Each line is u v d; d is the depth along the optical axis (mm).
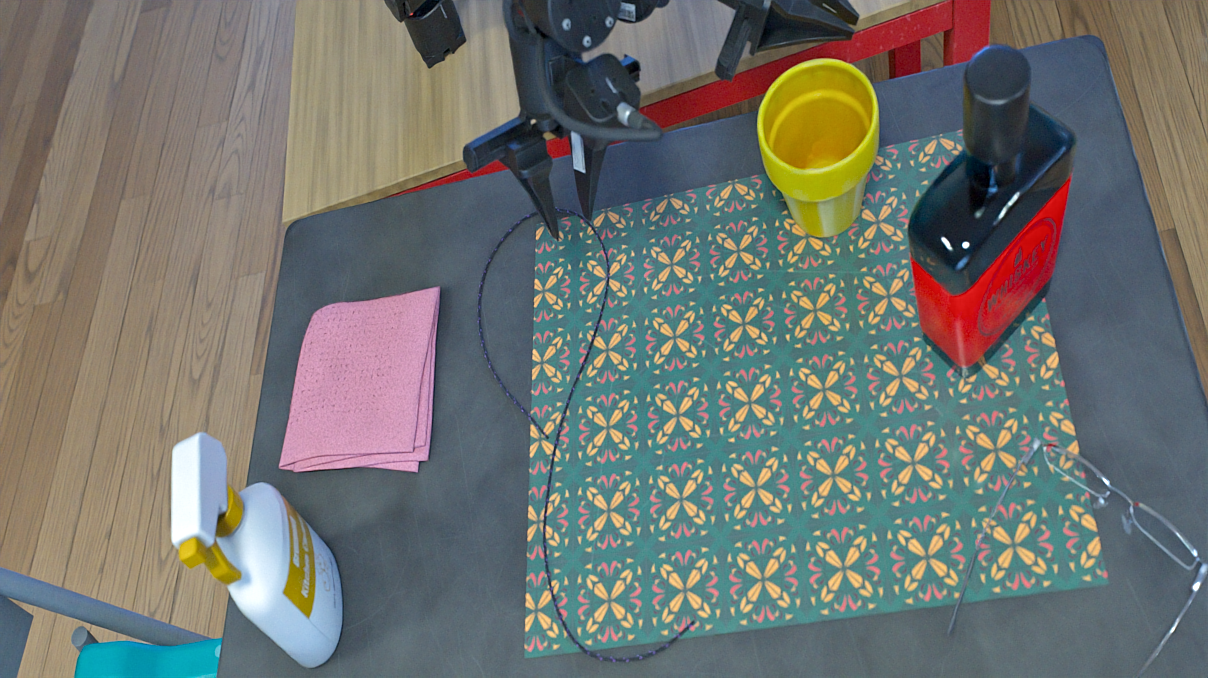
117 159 2474
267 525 857
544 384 996
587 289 1030
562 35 767
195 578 1907
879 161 1001
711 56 1167
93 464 2090
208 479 802
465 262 1087
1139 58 1837
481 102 1233
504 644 896
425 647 914
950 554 826
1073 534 808
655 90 1169
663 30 1203
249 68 2485
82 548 2007
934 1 1130
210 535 779
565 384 990
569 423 971
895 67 1589
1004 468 844
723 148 1060
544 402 988
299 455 1025
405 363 1036
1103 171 934
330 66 1334
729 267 996
